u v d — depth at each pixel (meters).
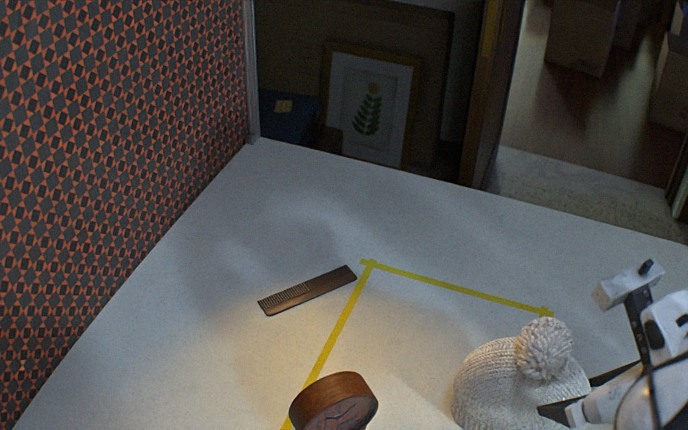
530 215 1.212
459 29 2.263
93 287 0.933
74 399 0.822
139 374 0.874
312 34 2.368
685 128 2.915
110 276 0.976
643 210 2.404
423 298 1.029
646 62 3.615
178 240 1.112
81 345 0.905
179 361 0.900
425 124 2.430
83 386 0.843
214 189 1.234
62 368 0.864
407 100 2.346
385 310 1.005
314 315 0.990
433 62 2.256
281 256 1.093
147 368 0.884
